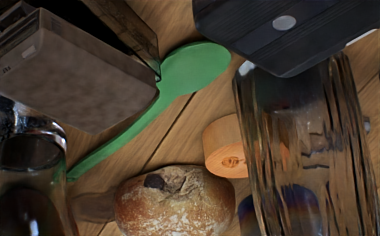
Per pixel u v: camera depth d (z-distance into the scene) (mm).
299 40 390
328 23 379
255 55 398
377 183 654
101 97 355
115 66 347
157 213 553
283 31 382
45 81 337
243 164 532
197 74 456
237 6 359
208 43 422
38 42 316
